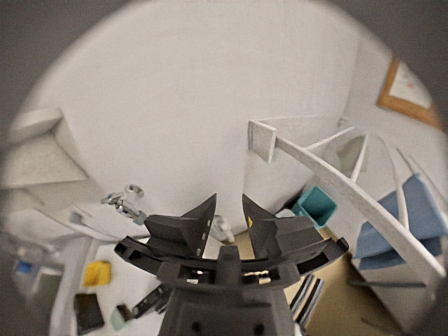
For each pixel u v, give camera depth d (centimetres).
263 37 9.3
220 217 35.6
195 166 22.0
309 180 86.1
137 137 12.9
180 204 27.7
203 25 6.2
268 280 52.6
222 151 22.6
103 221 17.1
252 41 9.7
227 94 15.3
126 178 15.5
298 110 23.8
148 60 7.0
